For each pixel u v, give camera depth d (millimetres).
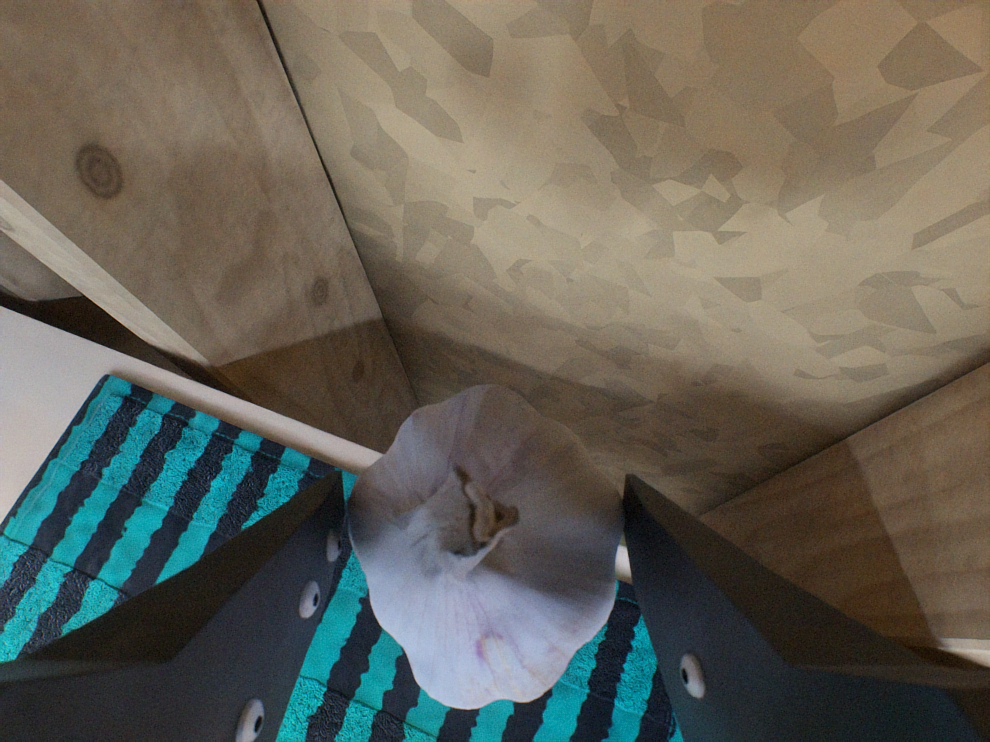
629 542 119
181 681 71
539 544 106
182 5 232
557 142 282
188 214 273
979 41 181
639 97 243
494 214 351
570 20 225
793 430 454
